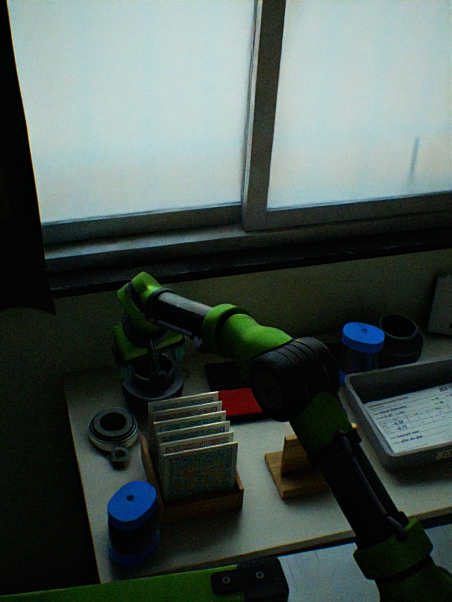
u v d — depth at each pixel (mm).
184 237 1353
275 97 1227
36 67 1127
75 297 1308
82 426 1297
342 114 1292
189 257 1358
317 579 1052
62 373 1396
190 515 1156
